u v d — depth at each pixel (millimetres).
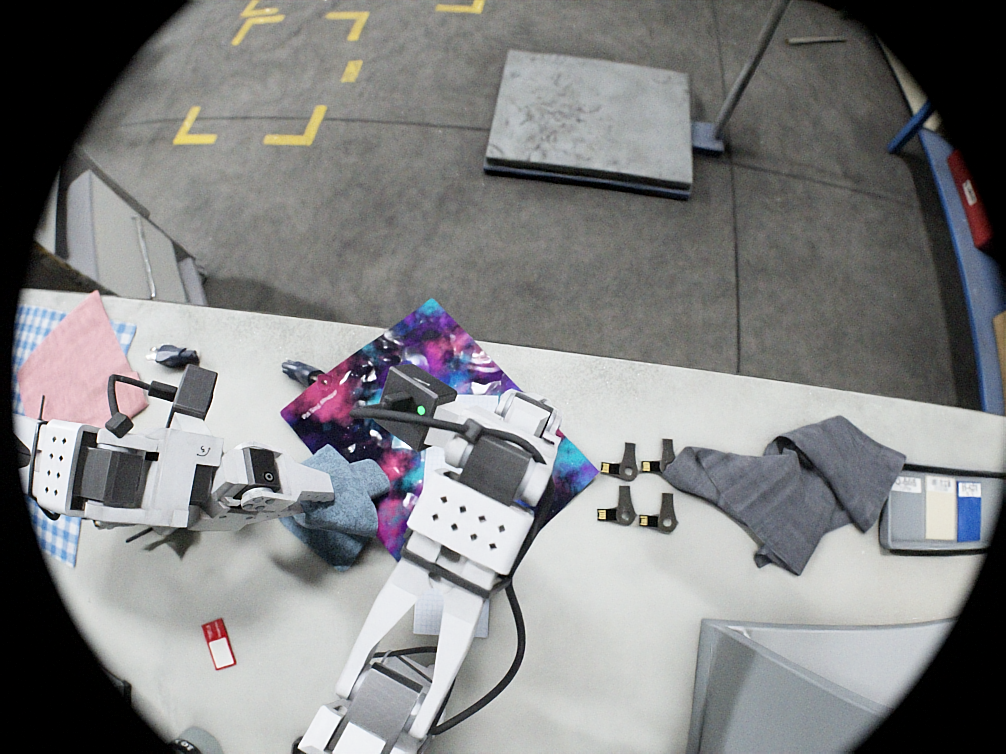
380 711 196
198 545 436
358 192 1613
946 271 1558
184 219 1588
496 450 210
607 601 427
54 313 506
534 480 208
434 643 415
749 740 291
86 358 488
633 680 406
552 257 1541
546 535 444
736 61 1837
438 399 261
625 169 1537
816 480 450
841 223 1602
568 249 1550
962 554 432
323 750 178
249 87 1779
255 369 488
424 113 1719
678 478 451
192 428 280
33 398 473
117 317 506
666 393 484
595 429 473
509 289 1507
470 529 200
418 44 1838
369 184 1622
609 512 447
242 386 483
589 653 413
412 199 1604
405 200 1602
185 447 251
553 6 1919
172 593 421
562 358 494
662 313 1487
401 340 497
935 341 1473
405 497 451
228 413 474
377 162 1651
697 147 1631
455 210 1591
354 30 1872
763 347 1457
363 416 215
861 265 1552
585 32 1867
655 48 1845
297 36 1871
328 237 1560
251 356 493
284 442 467
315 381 473
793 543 425
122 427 221
